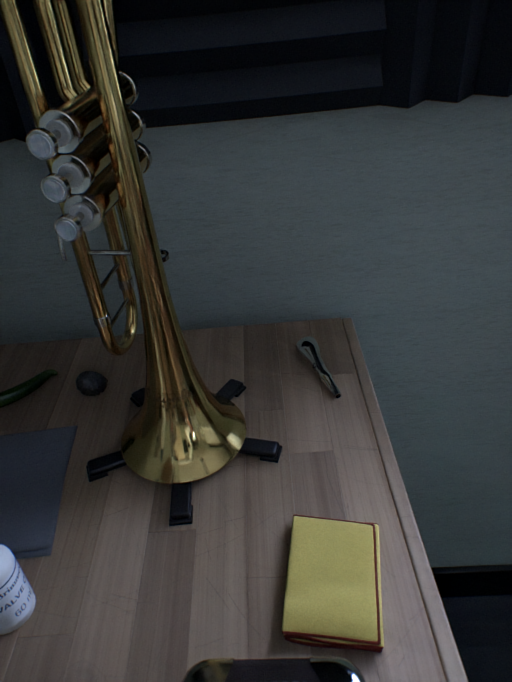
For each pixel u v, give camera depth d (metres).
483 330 0.800
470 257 0.732
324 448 0.532
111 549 0.463
